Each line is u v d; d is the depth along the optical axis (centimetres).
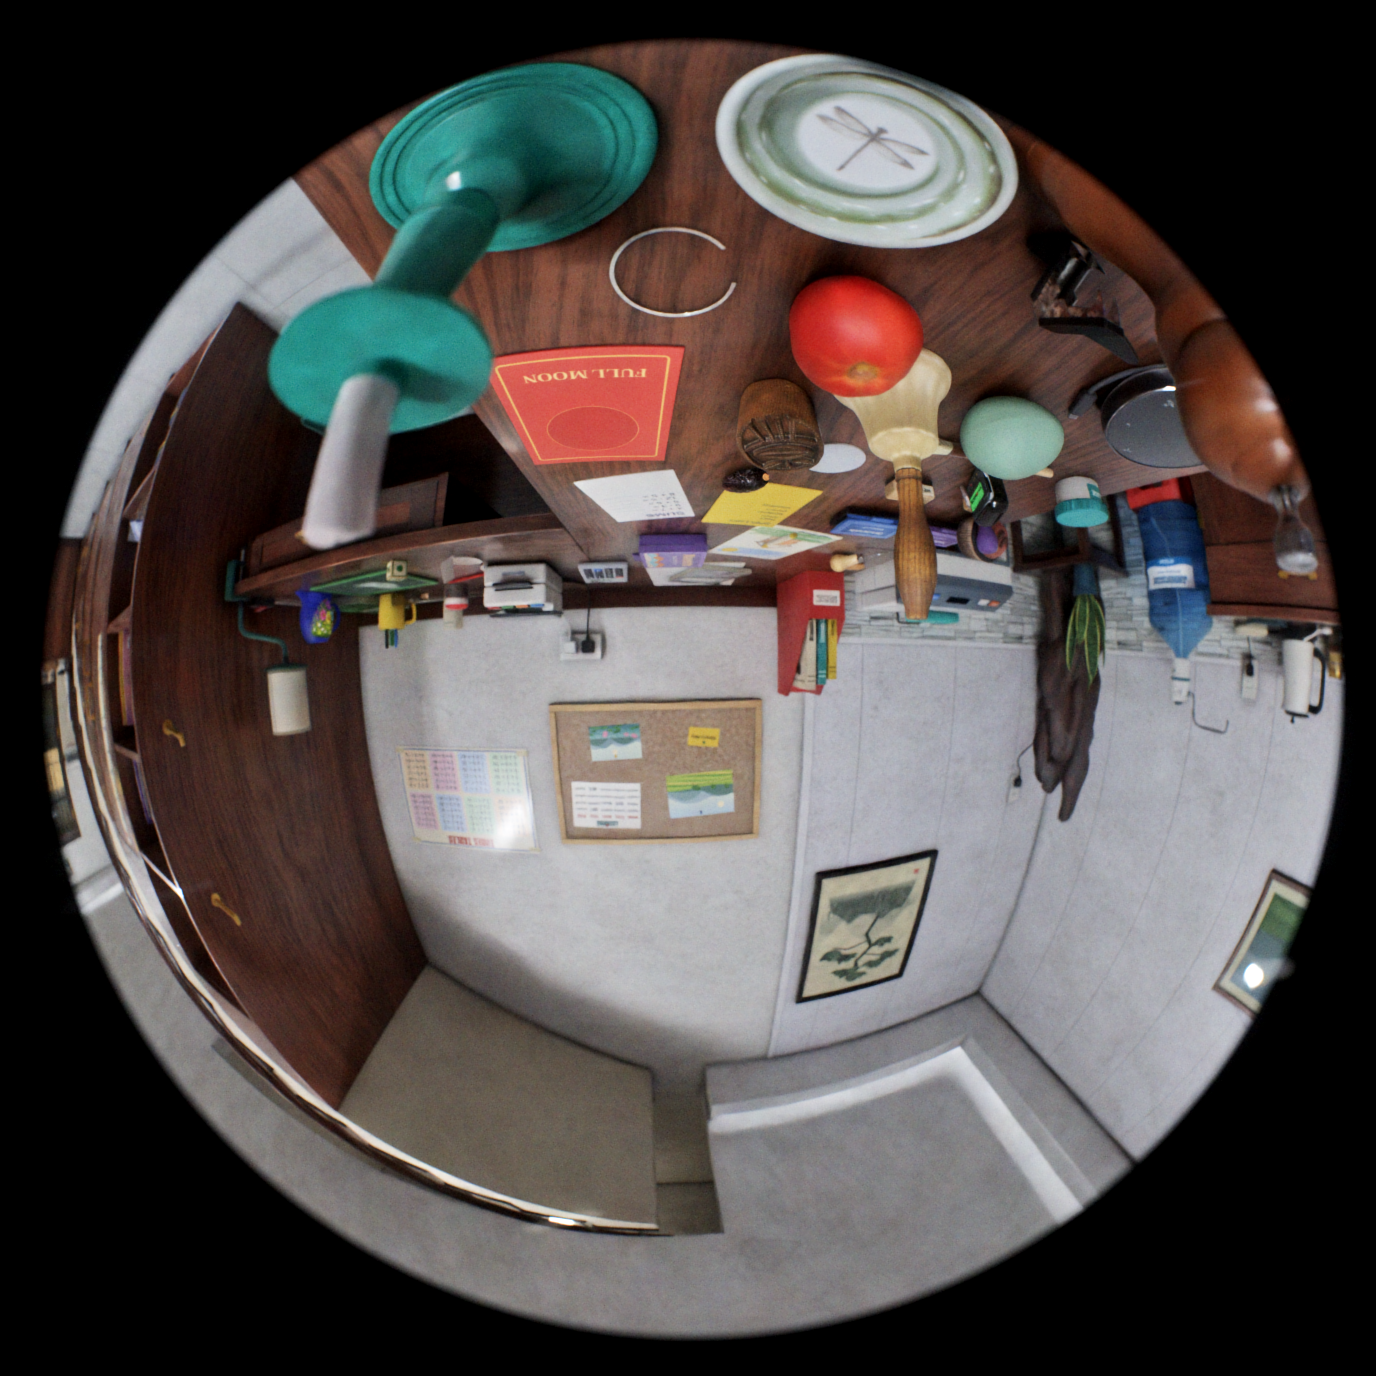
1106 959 75.3
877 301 9.3
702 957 129.1
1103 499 90.7
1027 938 127.6
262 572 49.6
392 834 114.8
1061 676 108.6
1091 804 107.9
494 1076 89.9
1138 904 69.5
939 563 81.4
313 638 67.6
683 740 118.7
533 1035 121.1
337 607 77.1
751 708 119.4
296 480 64.4
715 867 125.1
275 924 51.3
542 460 30.8
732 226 8.5
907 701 123.8
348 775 98.4
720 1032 135.2
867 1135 91.4
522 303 12.2
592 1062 123.6
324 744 87.9
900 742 125.1
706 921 127.3
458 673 111.9
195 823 34.1
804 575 89.9
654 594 113.0
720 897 126.6
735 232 8.8
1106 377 9.3
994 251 5.7
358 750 105.2
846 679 121.1
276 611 66.7
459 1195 47.8
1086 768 104.7
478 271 9.1
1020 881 141.0
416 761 113.0
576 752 116.4
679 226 8.5
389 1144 34.9
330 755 90.4
